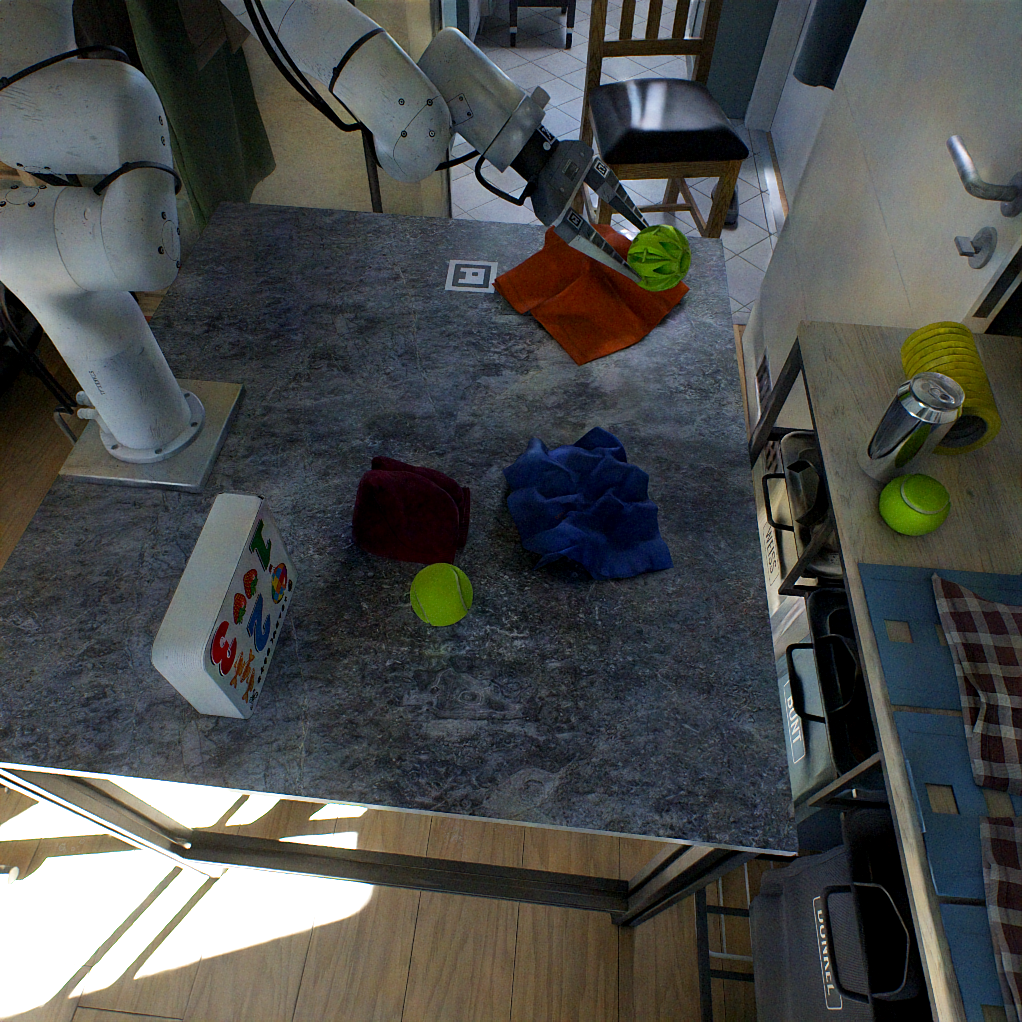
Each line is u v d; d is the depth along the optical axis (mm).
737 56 2944
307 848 1208
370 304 1078
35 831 1421
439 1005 1268
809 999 870
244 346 1019
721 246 1179
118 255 653
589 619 778
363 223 1199
